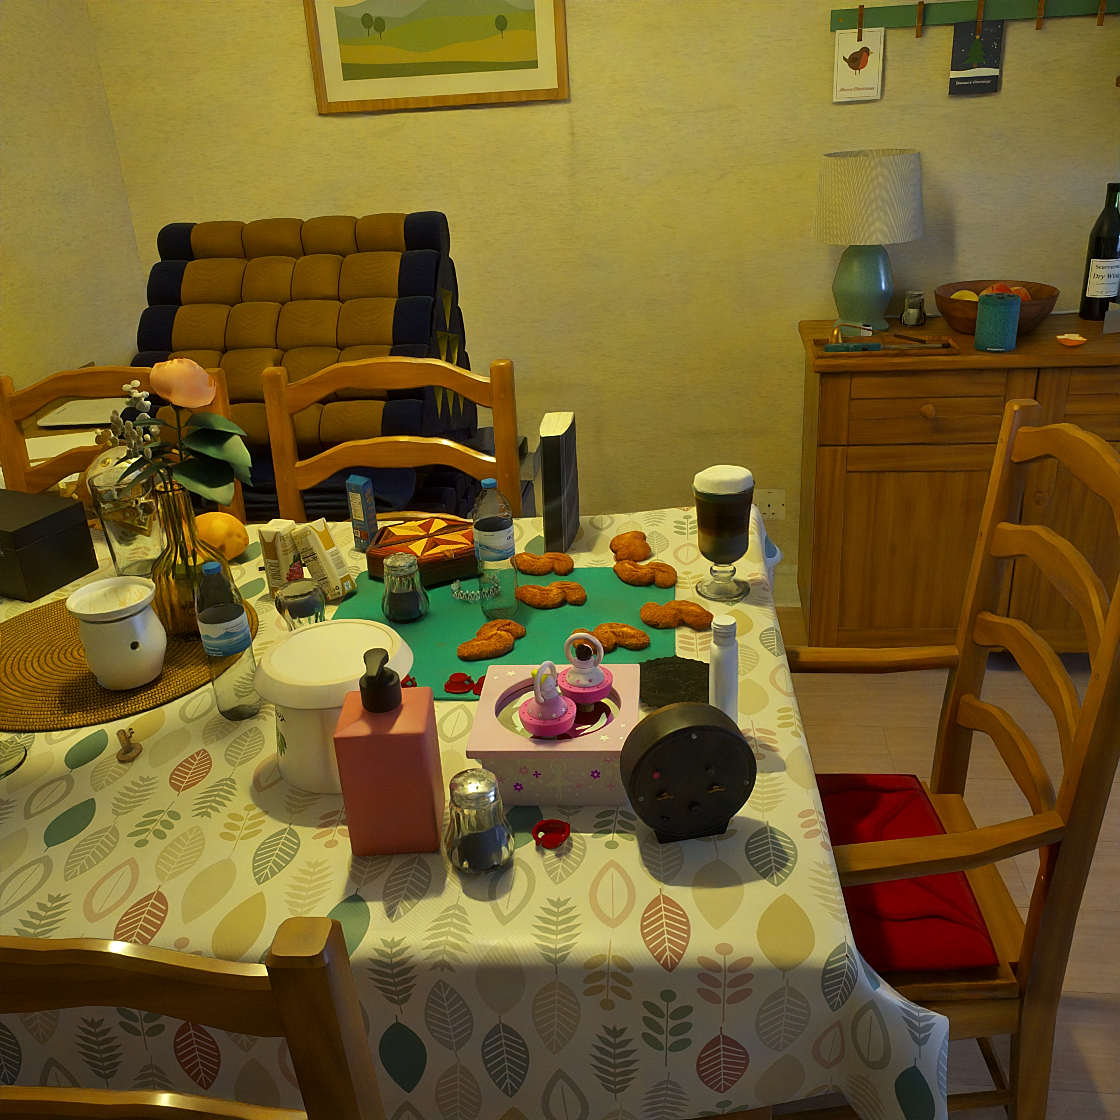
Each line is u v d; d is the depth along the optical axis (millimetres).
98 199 2700
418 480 2185
